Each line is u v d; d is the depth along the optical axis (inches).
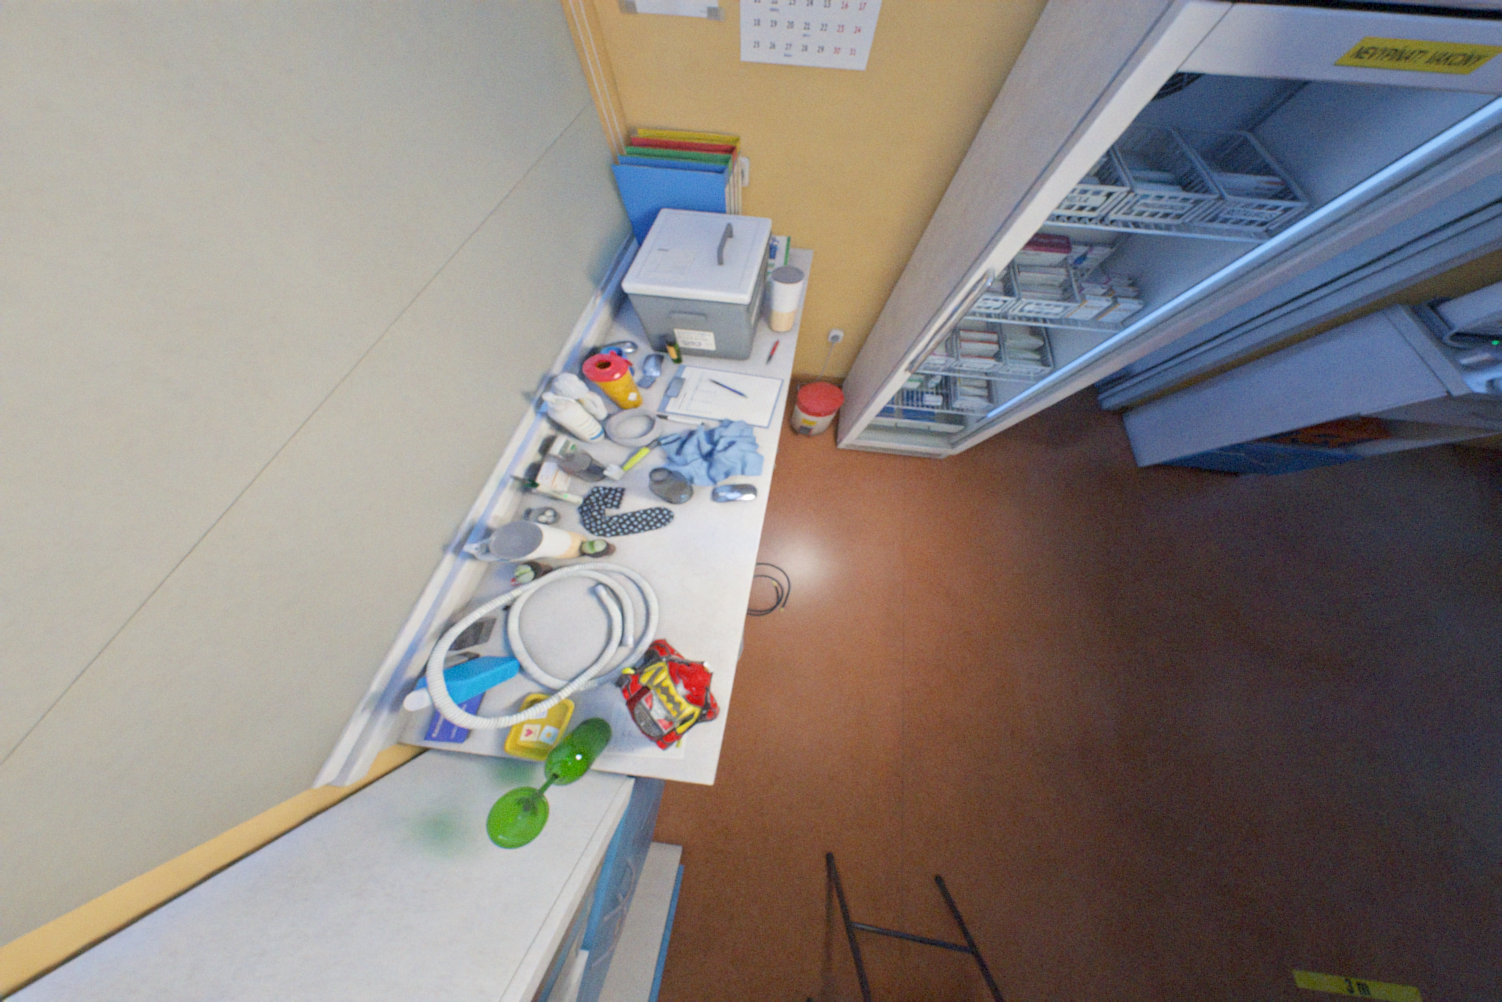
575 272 31.02
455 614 25.44
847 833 45.95
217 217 11.89
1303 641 57.23
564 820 19.79
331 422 16.01
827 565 60.81
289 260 13.74
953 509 65.79
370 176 15.69
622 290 40.13
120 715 11.90
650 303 30.26
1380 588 61.21
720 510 30.12
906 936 36.74
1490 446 73.96
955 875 44.47
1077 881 44.48
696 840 45.34
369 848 16.73
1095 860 45.36
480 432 24.29
